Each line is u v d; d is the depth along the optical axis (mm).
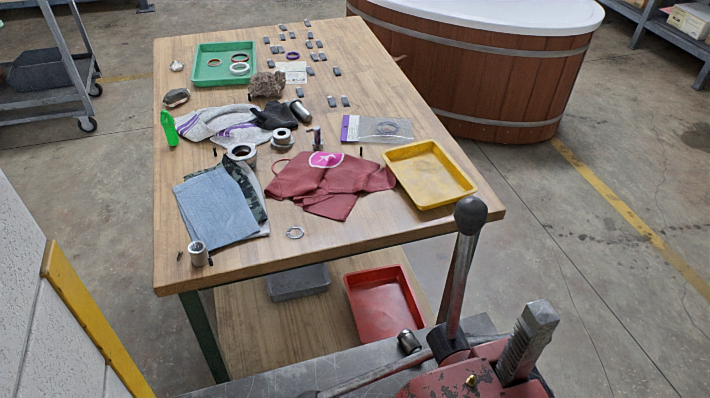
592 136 2763
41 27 3732
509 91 2444
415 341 872
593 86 3180
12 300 442
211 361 1200
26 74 2520
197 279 934
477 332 920
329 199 1095
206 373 1686
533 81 2396
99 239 2138
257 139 1254
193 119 1272
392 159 1202
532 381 507
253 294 1651
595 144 2707
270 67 1542
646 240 2174
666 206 2342
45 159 2545
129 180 2431
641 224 2249
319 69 1545
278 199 1093
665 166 2570
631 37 3740
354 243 1005
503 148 2668
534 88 2422
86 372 577
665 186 2451
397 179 1143
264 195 1106
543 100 2478
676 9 3293
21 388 429
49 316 510
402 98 1423
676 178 2498
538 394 496
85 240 2132
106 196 2342
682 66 3401
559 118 2636
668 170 2546
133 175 2459
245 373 1442
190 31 3715
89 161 2537
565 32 2201
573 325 1848
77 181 2420
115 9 4006
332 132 1292
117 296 1917
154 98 1405
